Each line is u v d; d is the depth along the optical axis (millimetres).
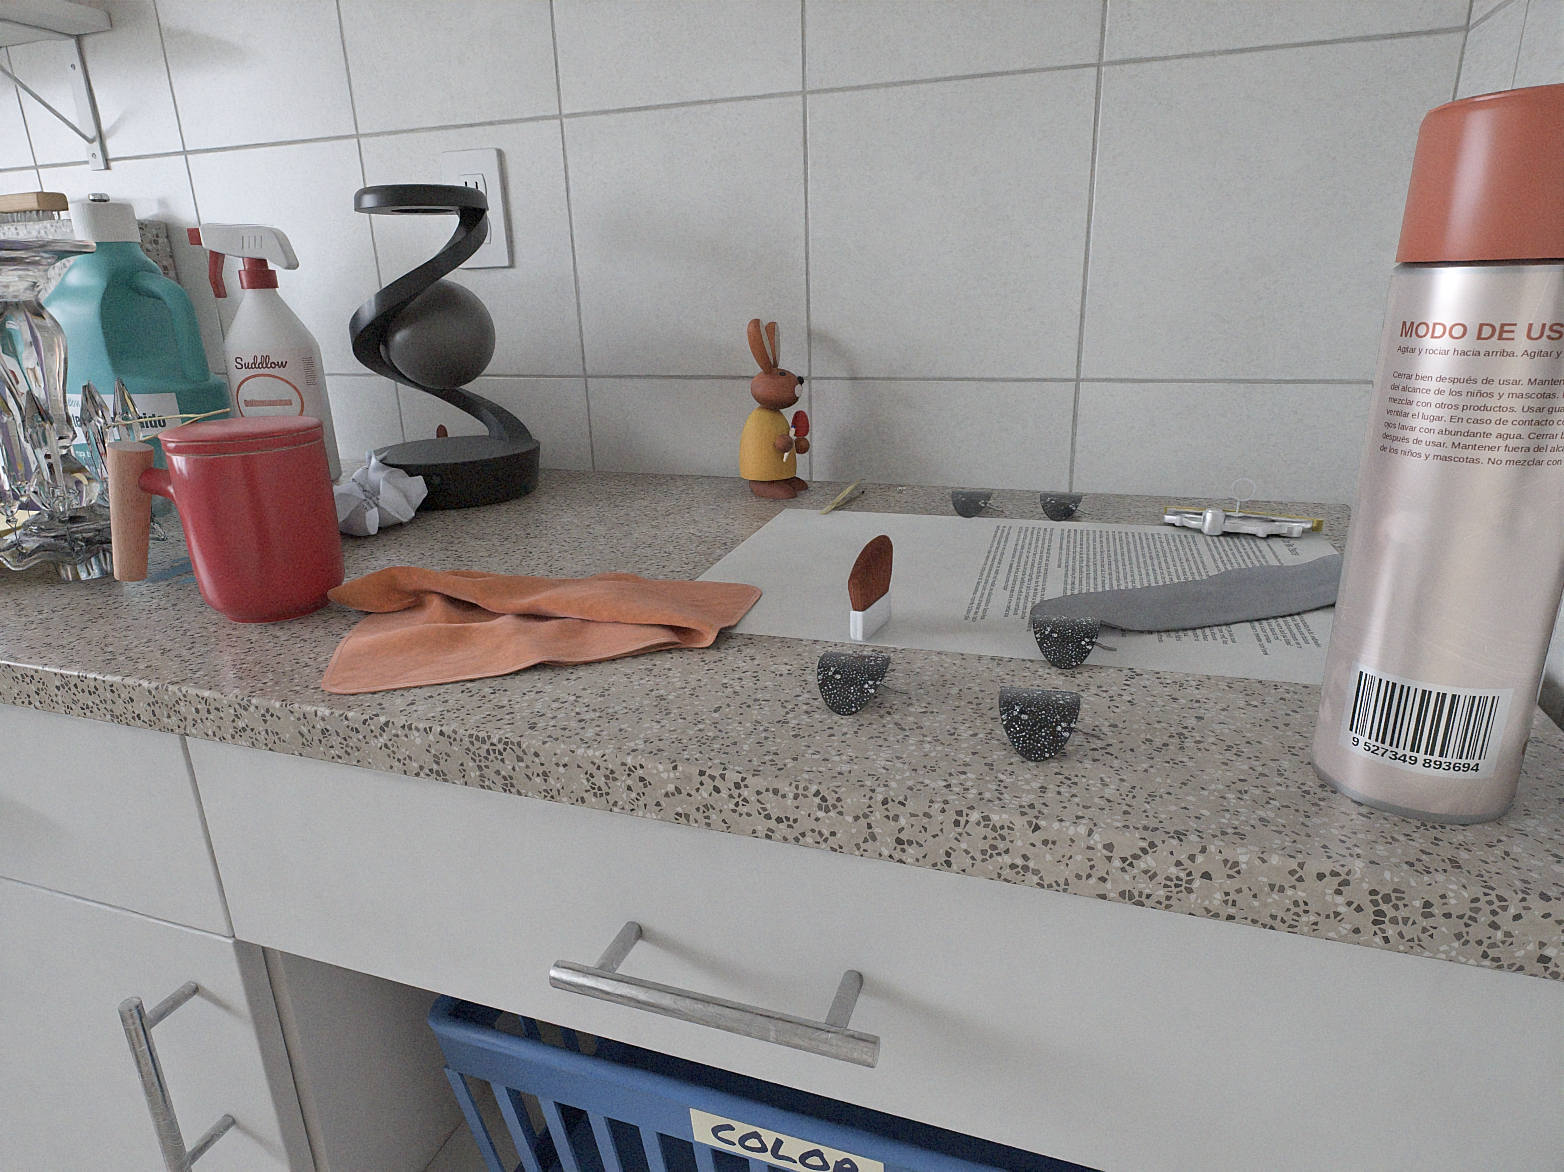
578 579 635
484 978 498
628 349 961
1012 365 840
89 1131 700
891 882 394
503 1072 617
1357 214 722
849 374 892
